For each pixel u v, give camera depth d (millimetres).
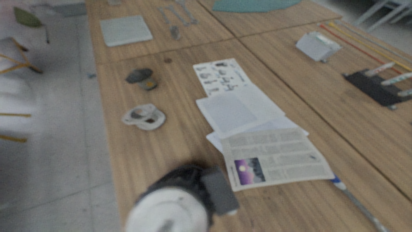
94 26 711
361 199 334
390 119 448
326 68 568
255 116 447
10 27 2103
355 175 361
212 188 209
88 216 939
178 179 209
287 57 601
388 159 383
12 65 1416
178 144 398
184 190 180
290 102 479
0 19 2218
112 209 960
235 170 363
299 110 462
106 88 502
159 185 197
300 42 612
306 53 611
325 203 329
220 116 446
